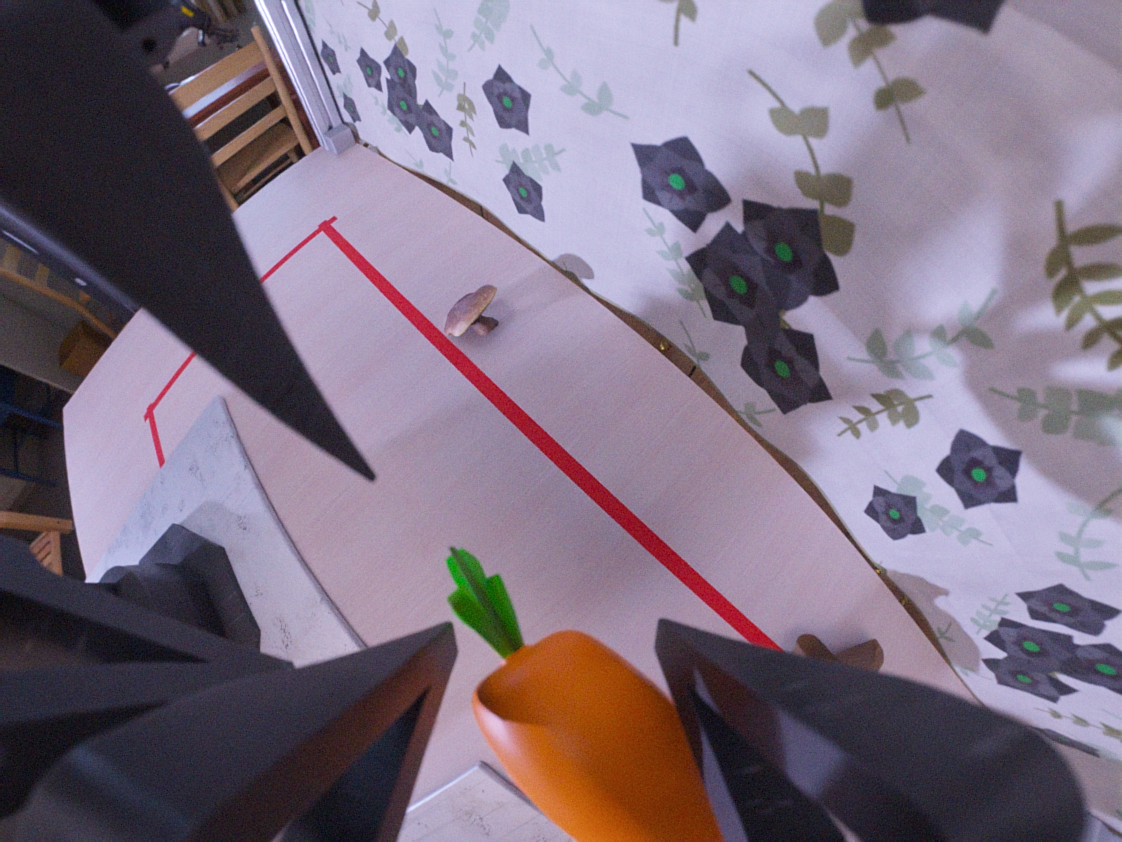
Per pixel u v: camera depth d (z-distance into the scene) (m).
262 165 0.977
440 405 0.321
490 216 0.561
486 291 0.305
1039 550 0.112
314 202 0.418
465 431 0.314
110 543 0.262
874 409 0.194
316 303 0.358
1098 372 0.064
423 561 0.281
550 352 0.336
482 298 0.300
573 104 0.193
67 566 0.860
